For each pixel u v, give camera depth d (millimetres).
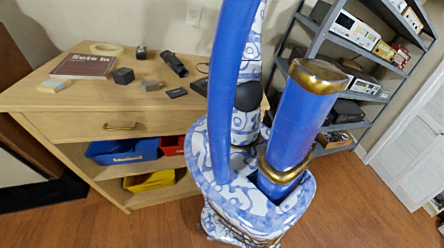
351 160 2088
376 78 2020
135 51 339
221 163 275
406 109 1807
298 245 946
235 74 198
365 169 2111
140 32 341
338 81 298
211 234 512
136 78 299
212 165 271
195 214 634
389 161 2055
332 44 1309
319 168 1669
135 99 269
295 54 947
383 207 1751
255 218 321
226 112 222
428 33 1527
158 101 330
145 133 326
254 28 326
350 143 2053
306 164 438
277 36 932
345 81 326
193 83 450
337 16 736
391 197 1961
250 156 437
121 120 246
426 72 1662
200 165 303
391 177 2038
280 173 360
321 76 263
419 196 1836
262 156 361
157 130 360
